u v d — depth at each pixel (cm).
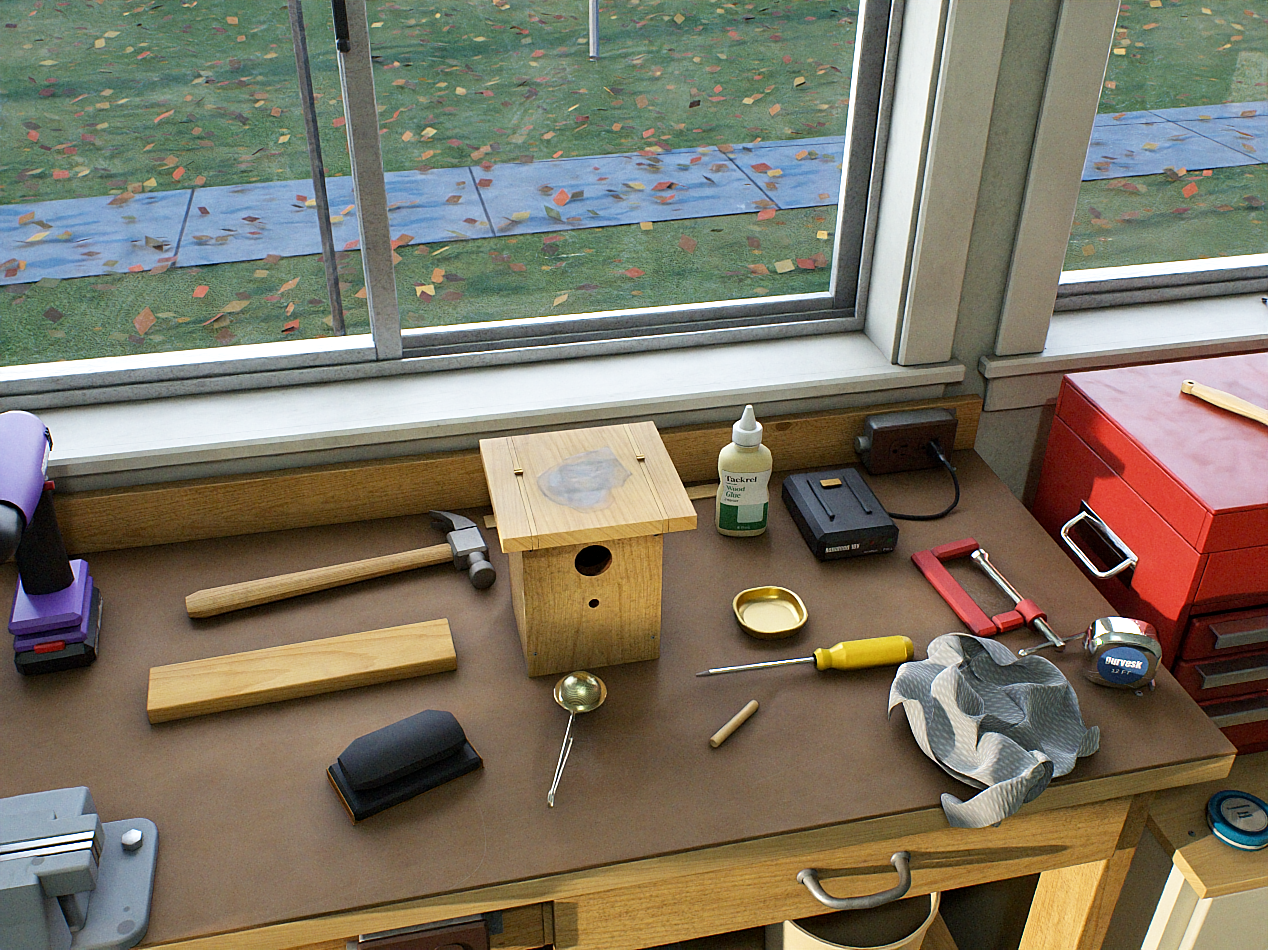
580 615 120.4
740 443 137.1
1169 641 130.8
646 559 118.4
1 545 105.3
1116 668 120.5
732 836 106.4
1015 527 146.1
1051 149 142.3
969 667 120.3
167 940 97.2
